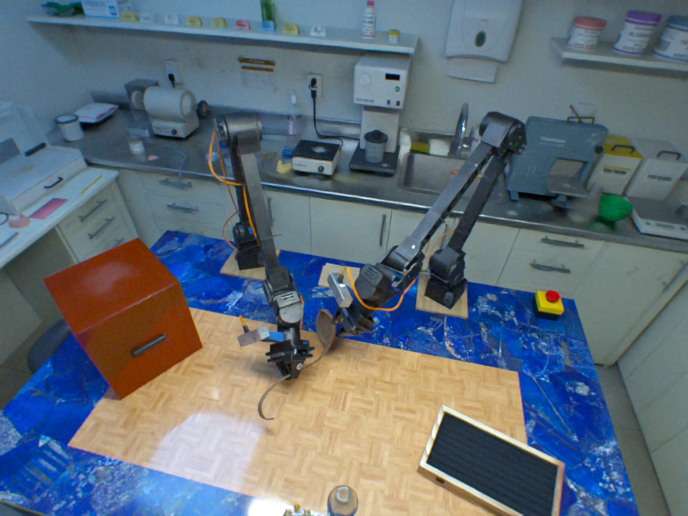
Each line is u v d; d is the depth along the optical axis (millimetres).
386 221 1744
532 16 1600
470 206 1040
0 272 1884
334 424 913
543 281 1778
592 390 1005
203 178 1757
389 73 1523
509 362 1062
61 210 1579
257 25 1750
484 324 1161
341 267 1322
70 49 2076
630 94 1707
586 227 1544
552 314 1164
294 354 888
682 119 1725
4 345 1981
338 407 945
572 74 1706
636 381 1882
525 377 1028
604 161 1663
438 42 1737
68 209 1593
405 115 1985
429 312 1189
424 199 1652
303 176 1759
